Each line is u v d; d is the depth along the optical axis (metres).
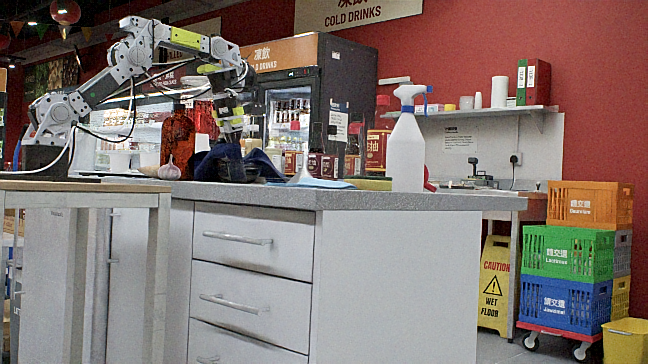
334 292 1.139
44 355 1.870
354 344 1.187
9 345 2.357
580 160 3.855
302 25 5.690
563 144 3.935
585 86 3.849
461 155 4.457
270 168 1.667
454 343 1.462
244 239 1.198
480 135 4.353
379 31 5.049
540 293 3.280
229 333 1.291
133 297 1.580
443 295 1.419
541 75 3.895
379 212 1.232
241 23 6.365
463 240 1.478
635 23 3.654
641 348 2.932
